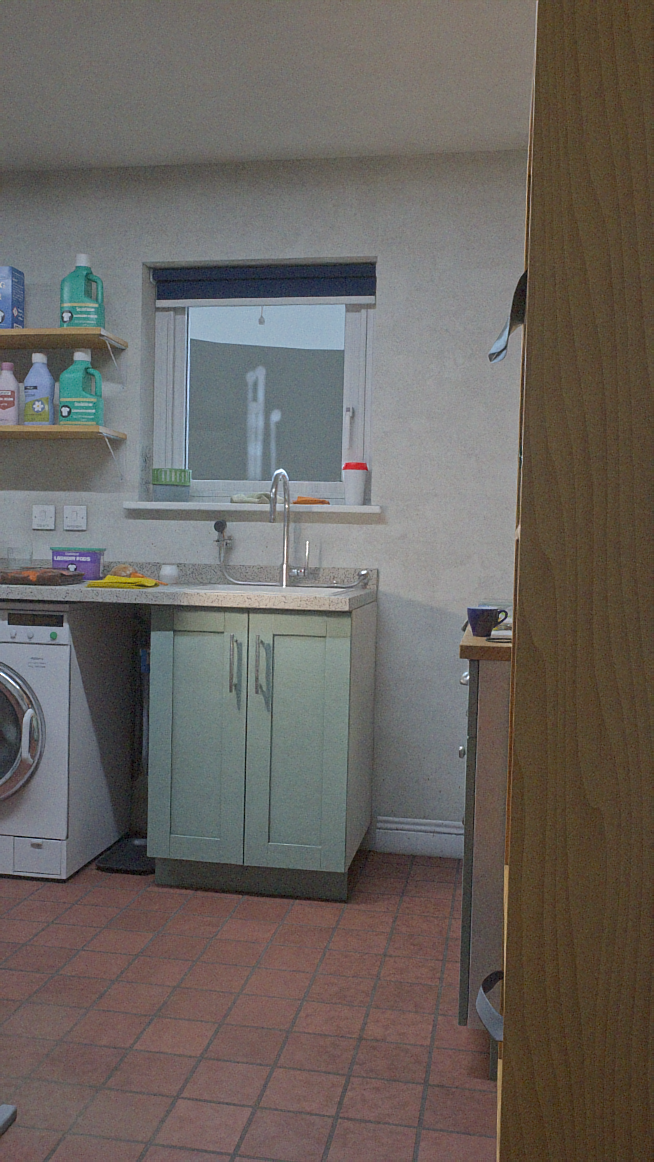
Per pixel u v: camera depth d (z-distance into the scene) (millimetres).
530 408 1332
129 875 3183
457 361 3392
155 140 3329
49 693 3068
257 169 3487
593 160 1306
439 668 3442
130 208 3572
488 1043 2158
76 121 3193
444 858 3436
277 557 3527
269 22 2558
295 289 3582
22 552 3695
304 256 3470
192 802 3011
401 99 2979
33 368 3494
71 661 3076
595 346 1314
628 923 1335
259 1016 2255
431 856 3454
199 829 3010
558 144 1313
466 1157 1752
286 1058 2074
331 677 2915
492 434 3381
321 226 3455
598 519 1322
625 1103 1345
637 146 1296
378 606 3471
